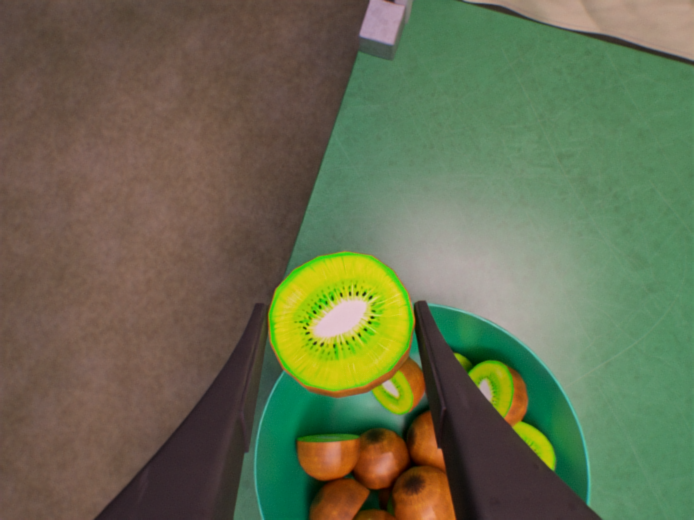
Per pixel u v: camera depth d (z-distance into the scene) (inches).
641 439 19.21
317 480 18.70
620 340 19.47
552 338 19.64
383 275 7.86
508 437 5.38
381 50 20.05
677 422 19.16
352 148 20.61
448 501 16.13
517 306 19.80
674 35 18.86
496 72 20.40
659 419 19.21
